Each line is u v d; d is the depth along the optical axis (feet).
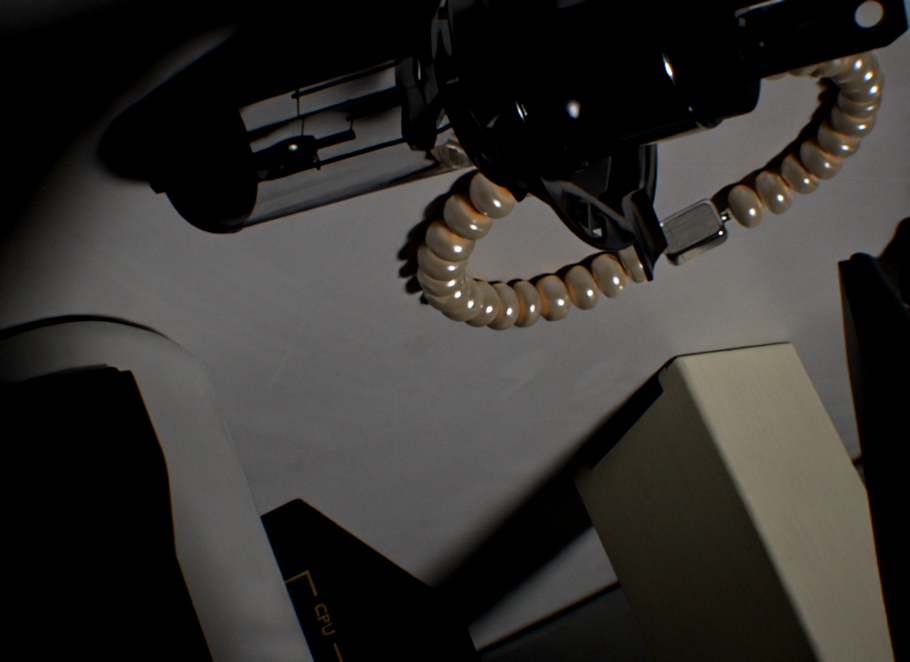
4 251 0.761
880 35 0.616
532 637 1.509
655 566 1.163
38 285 0.794
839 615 1.062
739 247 1.032
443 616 1.326
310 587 1.079
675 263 0.965
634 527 1.178
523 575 1.391
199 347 0.897
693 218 0.961
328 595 1.074
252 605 0.783
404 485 1.147
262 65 0.720
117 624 0.465
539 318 1.013
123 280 0.817
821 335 1.197
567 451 1.202
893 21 0.615
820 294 1.136
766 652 1.077
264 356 0.930
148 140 0.733
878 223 1.077
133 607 0.477
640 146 0.633
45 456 0.774
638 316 1.061
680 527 1.138
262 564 0.812
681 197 0.952
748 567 1.086
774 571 1.066
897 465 0.413
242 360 0.925
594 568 1.444
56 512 0.453
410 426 1.073
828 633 1.050
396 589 1.226
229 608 0.769
